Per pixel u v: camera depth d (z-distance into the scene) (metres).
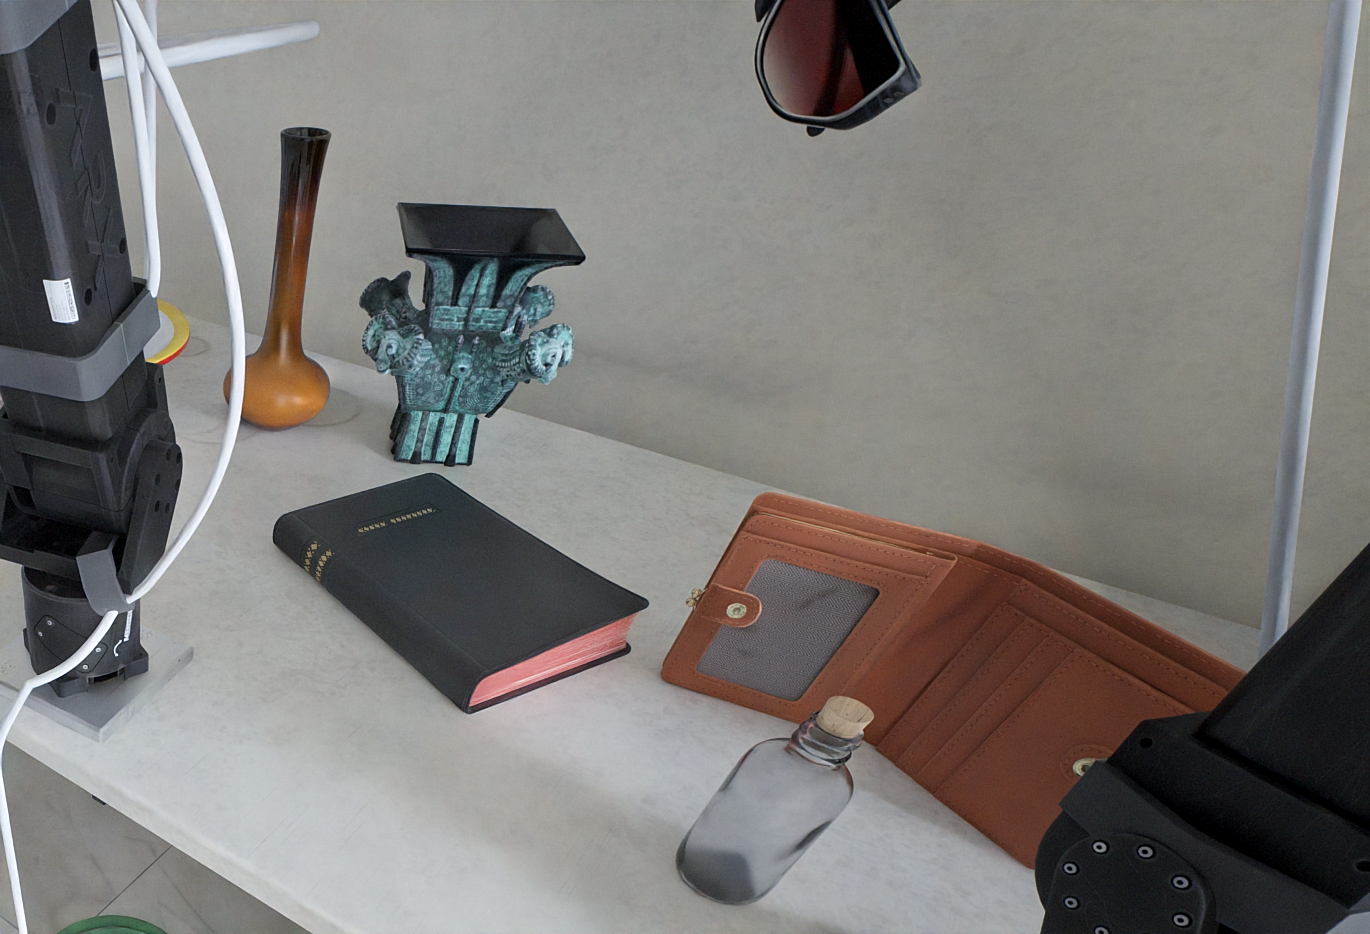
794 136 0.549
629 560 0.578
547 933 0.378
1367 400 0.467
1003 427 0.563
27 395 0.368
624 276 0.647
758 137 0.560
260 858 0.406
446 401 0.628
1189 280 0.483
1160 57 0.449
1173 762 0.245
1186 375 0.502
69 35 0.265
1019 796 0.398
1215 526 0.528
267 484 0.647
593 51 0.587
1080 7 0.456
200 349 0.822
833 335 0.590
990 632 0.396
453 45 0.634
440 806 0.429
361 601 0.517
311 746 0.457
